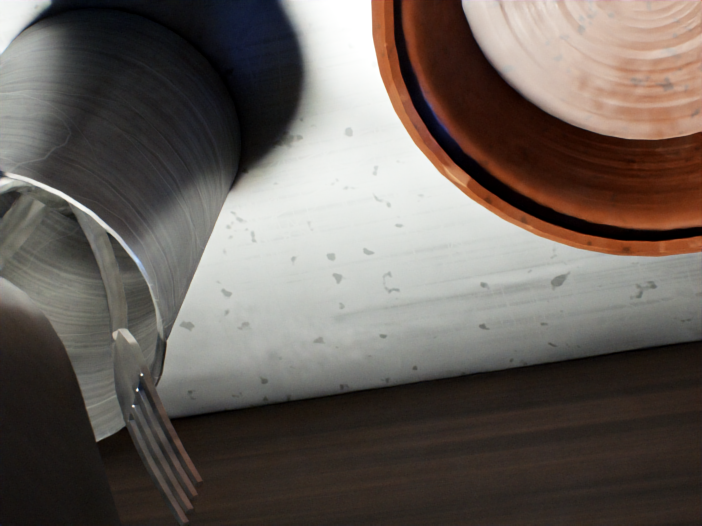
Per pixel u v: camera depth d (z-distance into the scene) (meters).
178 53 0.450
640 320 0.483
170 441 0.377
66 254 0.483
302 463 0.490
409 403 0.500
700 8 0.396
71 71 0.423
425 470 0.470
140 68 0.435
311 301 0.499
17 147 0.389
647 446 0.450
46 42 0.440
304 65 0.457
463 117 0.399
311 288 0.496
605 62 0.407
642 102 0.411
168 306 0.402
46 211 0.466
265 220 0.486
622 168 0.411
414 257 0.484
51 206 0.456
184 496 0.378
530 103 0.416
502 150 0.403
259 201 0.483
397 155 0.467
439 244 0.481
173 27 0.458
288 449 0.498
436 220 0.477
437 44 0.395
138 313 0.456
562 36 0.405
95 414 0.420
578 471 0.450
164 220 0.405
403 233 0.481
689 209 0.399
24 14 0.463
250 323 0.507
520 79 0.413
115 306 0.410
